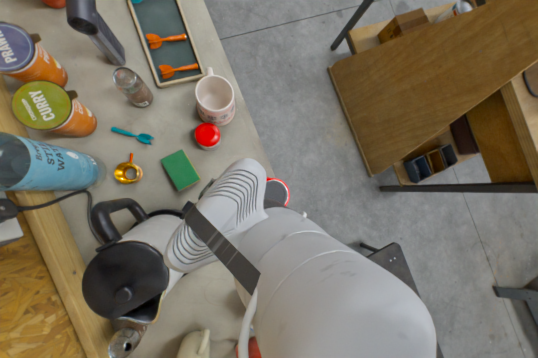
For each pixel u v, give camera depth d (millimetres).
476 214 1823
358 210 1602
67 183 388
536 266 1930
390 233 1646
